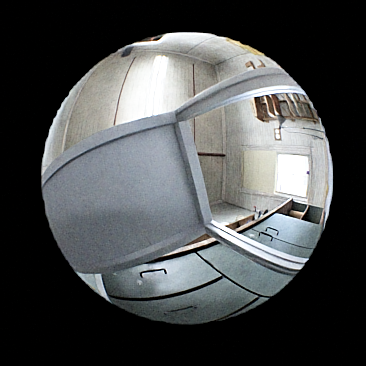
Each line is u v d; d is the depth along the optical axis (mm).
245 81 160
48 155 906
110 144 341
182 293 371
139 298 279
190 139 417
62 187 262
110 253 359
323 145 1022
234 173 3450
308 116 1247
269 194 2504
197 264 546
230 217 2710
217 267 511
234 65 2632
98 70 1598
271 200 2466
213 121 3458
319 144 1165
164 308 244
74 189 292
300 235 562
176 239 441
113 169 354
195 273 479
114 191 362
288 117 1743
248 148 2947
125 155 367
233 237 381
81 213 307
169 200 448
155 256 402
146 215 416
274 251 246
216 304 265
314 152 1364
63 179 264
